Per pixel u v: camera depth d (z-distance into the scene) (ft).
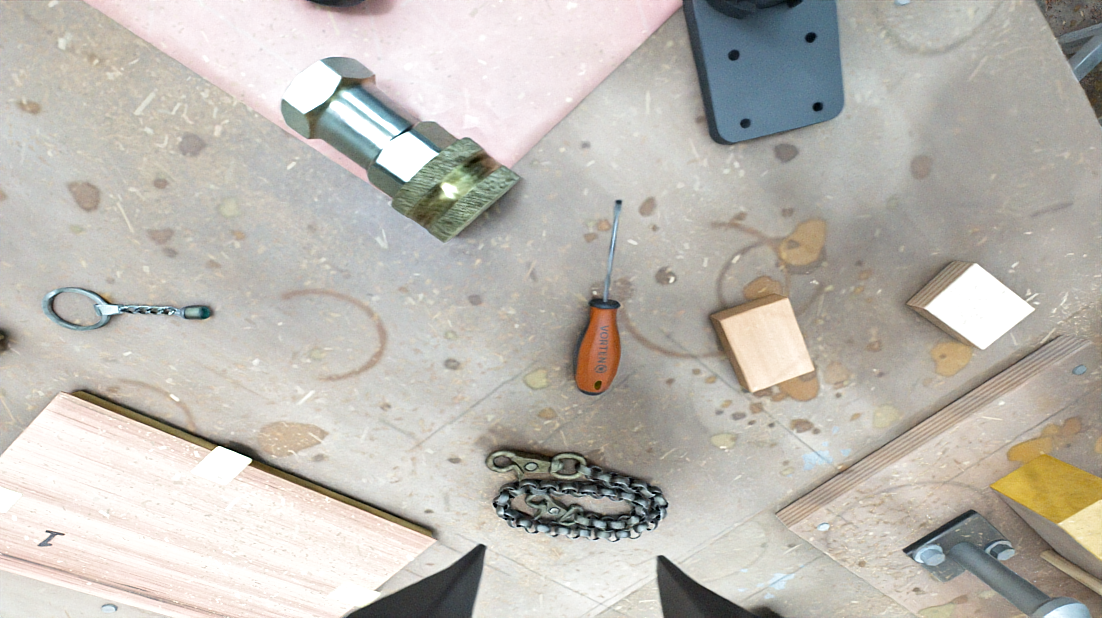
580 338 0.836
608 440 0.992
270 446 0.892
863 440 1.090
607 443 0.995
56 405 0.774
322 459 0.919
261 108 0.677
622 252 0.835
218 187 0.711
